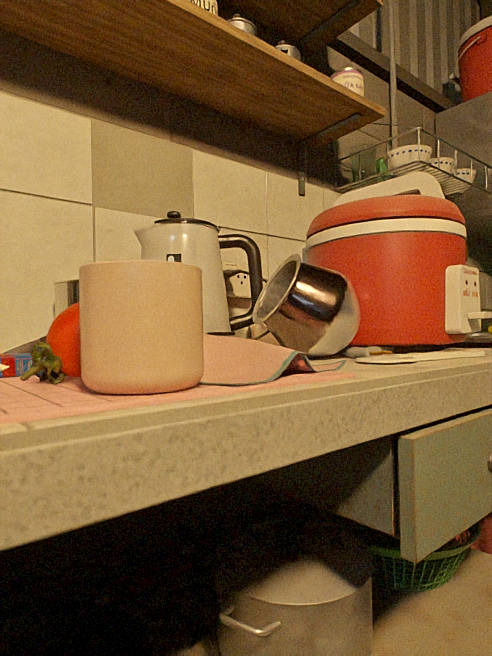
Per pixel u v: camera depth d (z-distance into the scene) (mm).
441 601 618
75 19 633
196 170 869
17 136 663
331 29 1017
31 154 675
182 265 261
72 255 710
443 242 648
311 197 1088
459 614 590
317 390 299
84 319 259
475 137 1402
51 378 320
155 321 249
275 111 910
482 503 450
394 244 638
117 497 205
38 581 673
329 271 556
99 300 250
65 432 192
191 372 265
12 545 177
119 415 209
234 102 870
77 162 720
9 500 176
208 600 633
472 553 748
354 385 325
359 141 1238
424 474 378
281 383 297
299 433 285
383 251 641
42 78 694
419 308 635
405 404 368
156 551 779
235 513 920
